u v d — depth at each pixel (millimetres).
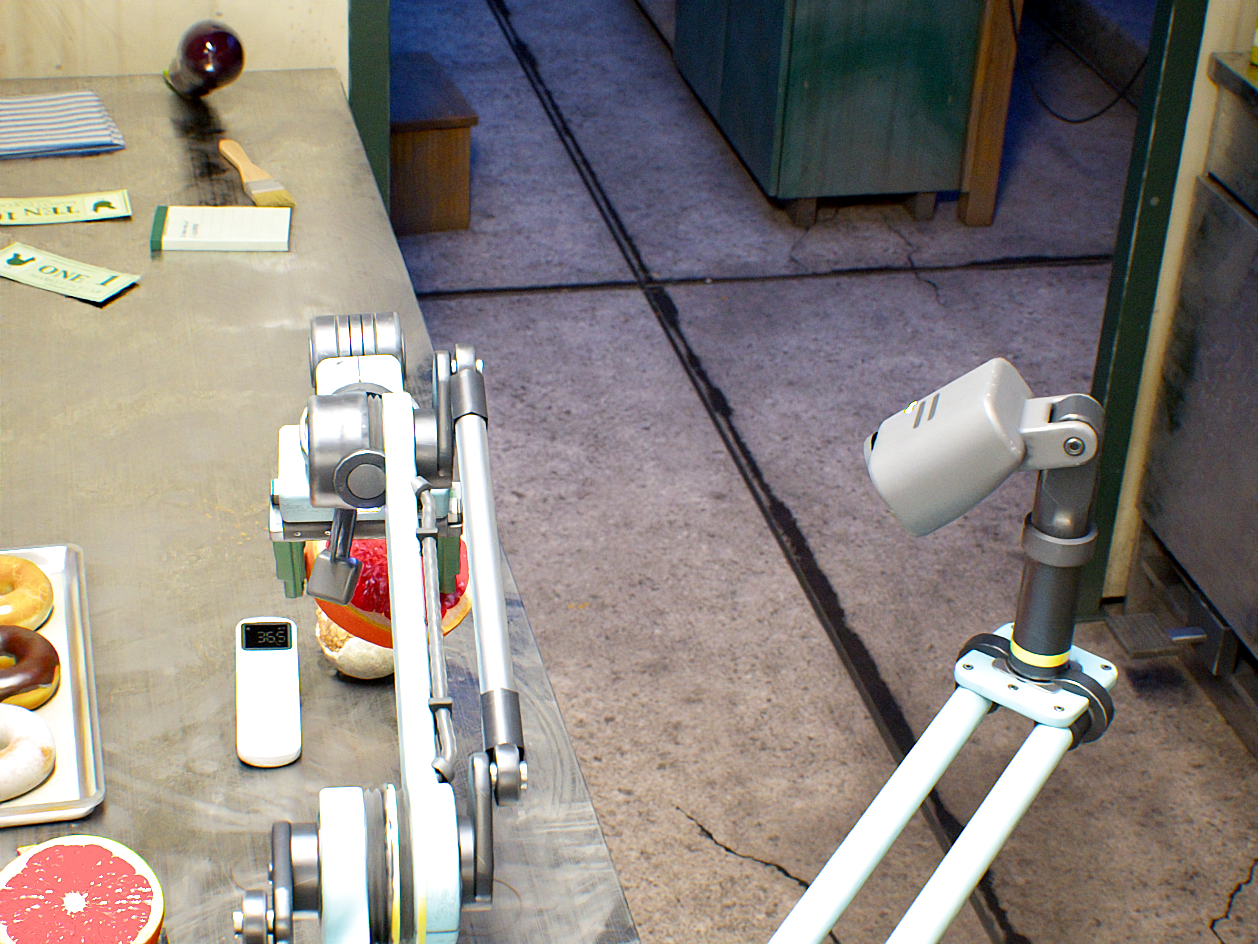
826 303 4499
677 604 3556
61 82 2791
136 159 2599
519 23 5816
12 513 1938
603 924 1528
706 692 3358
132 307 2279
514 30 5769
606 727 3274
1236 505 3161
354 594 1400
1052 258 4731
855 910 2960
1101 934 2941
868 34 4602
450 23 5793
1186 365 3276
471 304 4423
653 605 3550
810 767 3215
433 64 4819
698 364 4251
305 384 2158
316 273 2365
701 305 4465
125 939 1423
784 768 3211
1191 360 3260
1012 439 1037
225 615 1821
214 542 1913
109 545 1902
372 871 947
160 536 1917
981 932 2935
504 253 4630
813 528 3768
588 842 1601
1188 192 3243
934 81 4685
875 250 4725
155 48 2817
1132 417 3409
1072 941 2927
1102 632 3542
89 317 2256
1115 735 3313
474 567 1047
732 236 4752
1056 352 4361
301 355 2208
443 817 960
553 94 5401
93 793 1600
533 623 3492
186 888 1540
